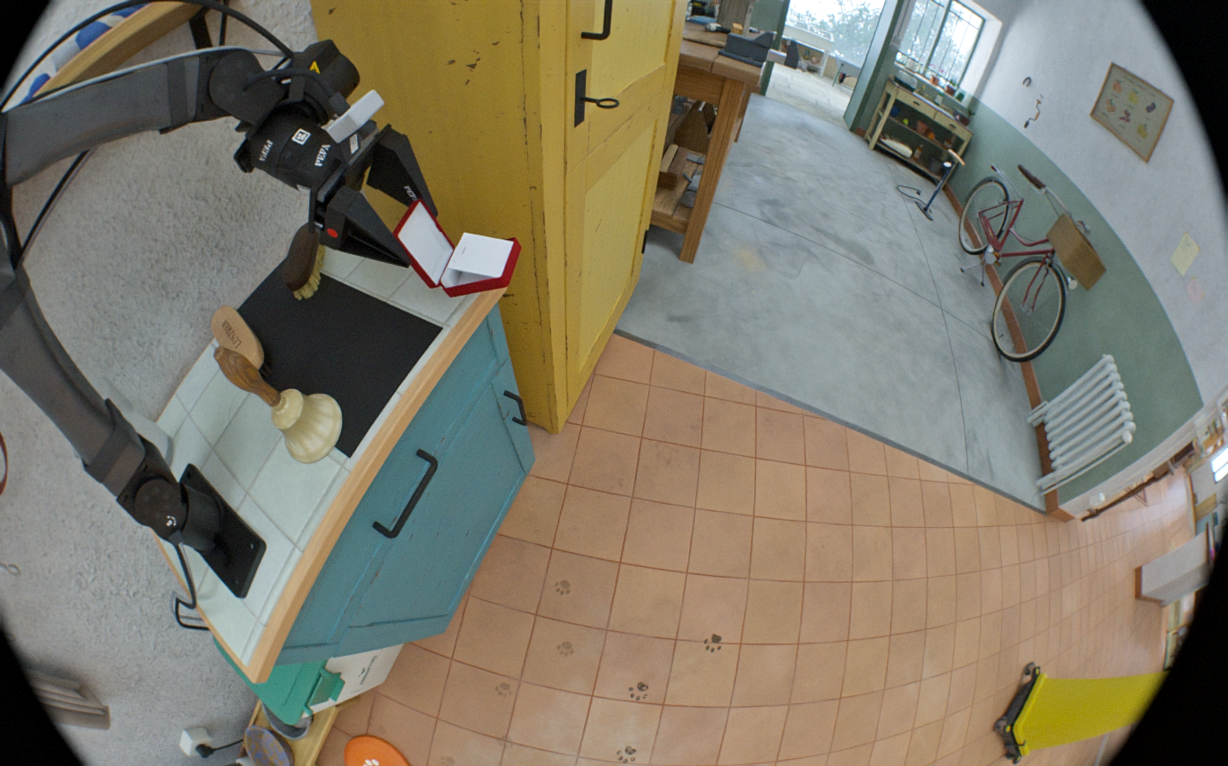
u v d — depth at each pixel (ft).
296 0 0.929
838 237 6.422
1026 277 5.159
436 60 1.174
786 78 14.339
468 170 1.608
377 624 1.486
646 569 3.261
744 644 2.844
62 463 0.458
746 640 2.861
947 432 4.143
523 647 2.793
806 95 12.864
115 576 0.680
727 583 3.186
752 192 6.954
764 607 3.038
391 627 1.631
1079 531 2.840
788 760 2.067
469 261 1.172
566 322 2.614
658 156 3.358
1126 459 1.647
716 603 3.078
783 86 13.091
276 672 1.303
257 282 1.562
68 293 0.468
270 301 1.449
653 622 2.980
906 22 6.560
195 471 0.932
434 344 1.369
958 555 3.128
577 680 2.650
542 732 2.336
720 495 3.687
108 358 0.745
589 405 4.187
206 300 1.268
